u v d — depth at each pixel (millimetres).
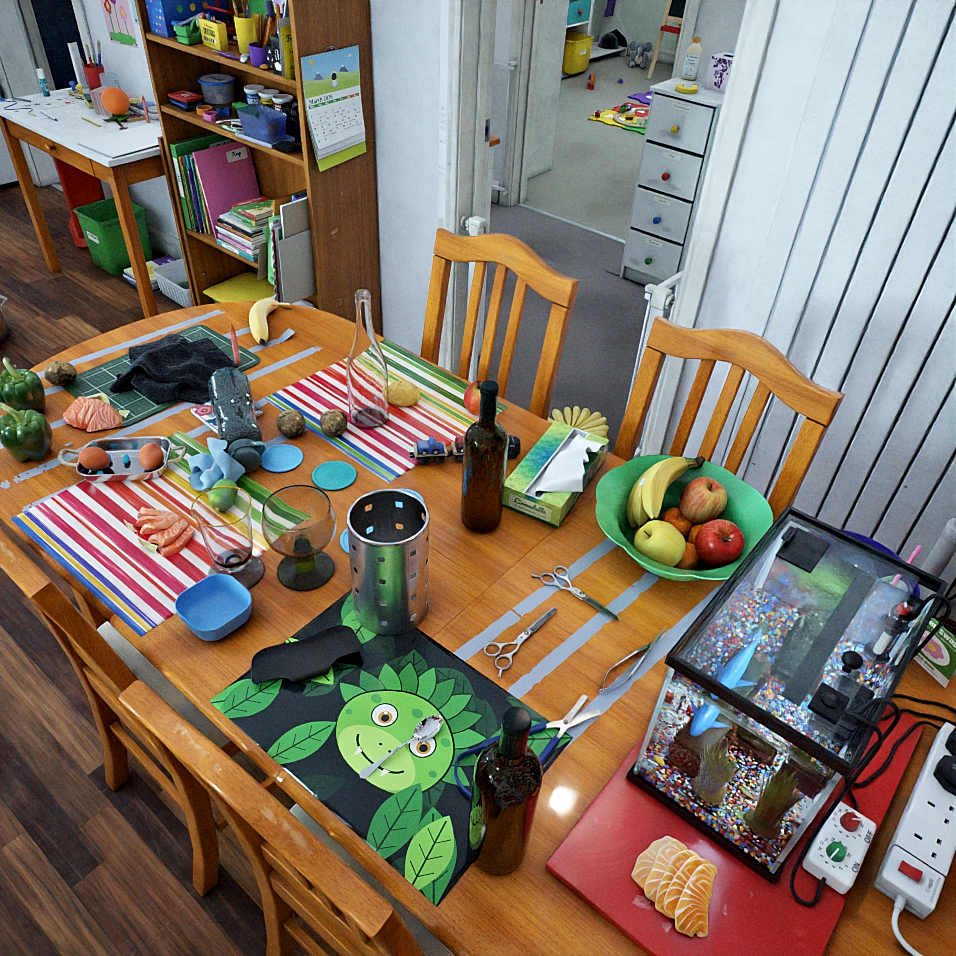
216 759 758
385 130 2494
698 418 2257
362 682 1146
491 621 1244
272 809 731
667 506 1417
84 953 1522
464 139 2335
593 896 923
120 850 1672
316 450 1546
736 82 1733
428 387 1730
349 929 1095
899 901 930
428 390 1721
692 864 945
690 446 2324
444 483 1490
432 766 1052
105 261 3578
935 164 1579
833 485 1987
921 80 1457
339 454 1540
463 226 2506
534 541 1385
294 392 1690
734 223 1907
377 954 1072
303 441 1566
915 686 1190
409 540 1093
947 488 1801
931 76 1445
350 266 2710
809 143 1633
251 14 2421
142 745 1857
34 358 3064
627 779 1037
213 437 1561
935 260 1591
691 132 3253
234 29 2567
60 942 1535
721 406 1510
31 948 1524
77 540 1331
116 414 1563
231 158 2901
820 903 930
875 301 1706
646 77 6796
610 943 899
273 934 1402
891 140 1535
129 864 1651
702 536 1262
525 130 4228
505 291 3679
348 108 2388
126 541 1335
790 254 1856
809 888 942
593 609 1273
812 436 1406
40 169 4297
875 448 1866
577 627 1244
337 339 1865
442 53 2189
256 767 1829
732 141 1796
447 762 1057
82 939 1540
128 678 1142
